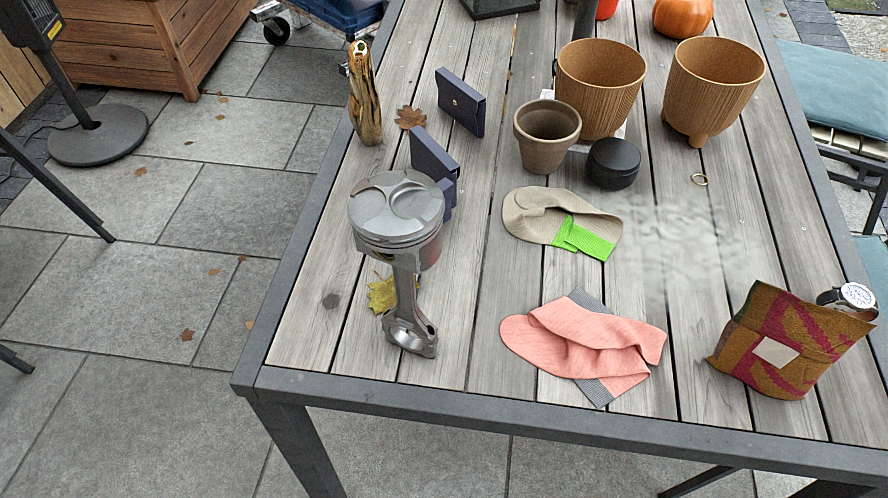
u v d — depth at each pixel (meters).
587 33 1.126
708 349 0.786
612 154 0.950
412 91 1.153
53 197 1.980
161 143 2.162
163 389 1.534
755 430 0.717
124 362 1.584
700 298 0.840
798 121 1.102
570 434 0.717
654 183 0.993
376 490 1.374
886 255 1.215
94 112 2.211
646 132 1.095
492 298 0.837
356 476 1.395
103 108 2.232
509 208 0.948
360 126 1.002
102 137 2.109
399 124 1.087
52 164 2.084
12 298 1.715
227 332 1.647
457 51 1.246
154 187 2.014
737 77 1.028
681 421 0.724
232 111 2.287
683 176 1.003
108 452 1.427
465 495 1.369
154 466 1.406
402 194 0.559
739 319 0.690
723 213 0.948
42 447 1.433
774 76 1.196
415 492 1.372
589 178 0.970
